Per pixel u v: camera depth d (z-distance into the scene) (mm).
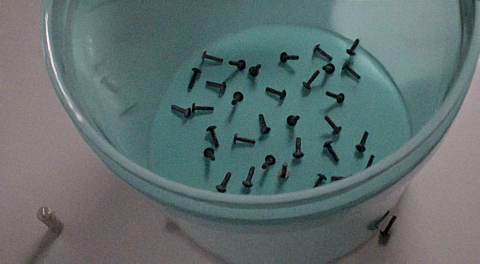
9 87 863
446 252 753
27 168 823
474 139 795
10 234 797
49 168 821
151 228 787
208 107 817
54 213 768
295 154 785
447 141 797
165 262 773
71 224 796
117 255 779
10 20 897
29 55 876
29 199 810
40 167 823
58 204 805
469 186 777
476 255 750
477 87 817
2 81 866
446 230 762
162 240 782
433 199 775
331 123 789
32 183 816
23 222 800
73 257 782
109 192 806
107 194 805
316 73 810
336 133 791
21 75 867
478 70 824
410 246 759
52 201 807
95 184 810
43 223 798
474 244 754
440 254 753
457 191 776
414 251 757
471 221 763
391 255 757
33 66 870
